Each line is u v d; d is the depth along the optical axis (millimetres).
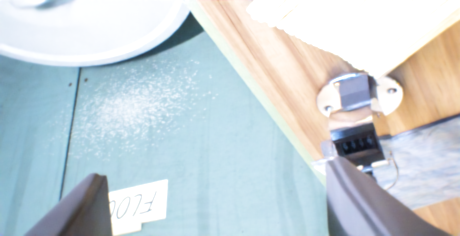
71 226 87
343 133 478
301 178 854
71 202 94
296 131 560
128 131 1022
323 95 513
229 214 873
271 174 876
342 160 105
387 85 502
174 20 980
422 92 514
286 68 493
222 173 910
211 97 985
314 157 593
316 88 512
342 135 479
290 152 880
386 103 520
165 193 932
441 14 429
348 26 441
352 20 437
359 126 473
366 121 471
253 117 935
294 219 829
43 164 1064
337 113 488
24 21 979
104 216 104
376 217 83
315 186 840
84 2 945
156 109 1020
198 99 994
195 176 926
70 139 1074
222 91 982
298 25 438
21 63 1217
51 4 948
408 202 650
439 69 492
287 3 423
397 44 453
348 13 430
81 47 1033
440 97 519
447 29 457
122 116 1043
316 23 436
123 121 1037
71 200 95
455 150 576
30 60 1059
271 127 913
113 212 954
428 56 480
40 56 1052
